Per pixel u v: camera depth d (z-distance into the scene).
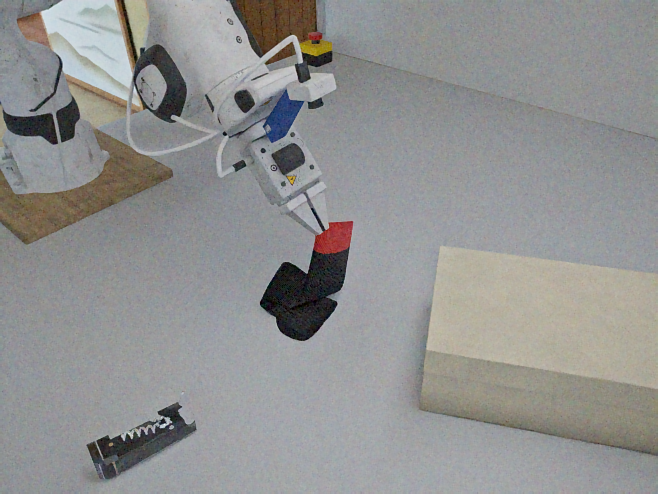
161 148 1.141
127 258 0.845
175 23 0.591
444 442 0.583
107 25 2.875
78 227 0.915
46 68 0.876
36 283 0.802
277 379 0.653
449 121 1.223
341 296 0.768
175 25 0.592
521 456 0.568
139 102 3.043
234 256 0.845
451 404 0.595
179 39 0.596
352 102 1.317
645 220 0.904
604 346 0.549
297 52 0.511
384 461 0.566
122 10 2.741
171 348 0.696
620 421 0.548
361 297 0.766
